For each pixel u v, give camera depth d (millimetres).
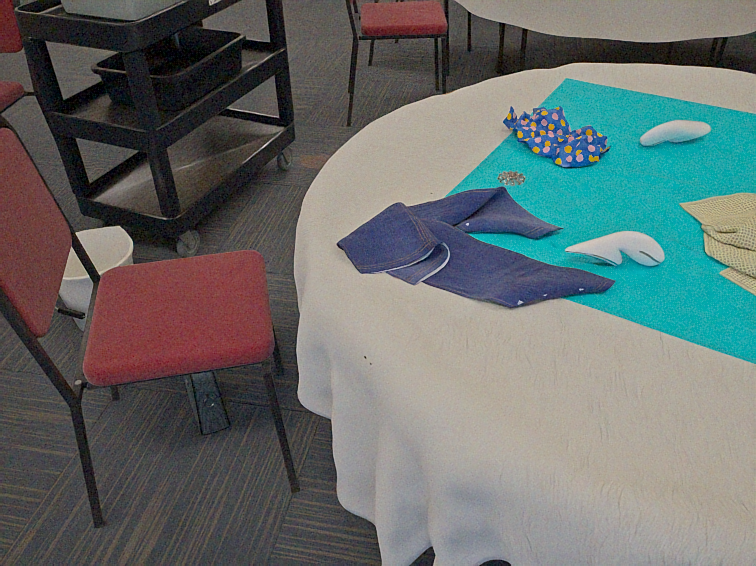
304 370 1261
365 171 1513
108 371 1436
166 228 2377
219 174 2669
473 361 1039
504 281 1182
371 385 1051
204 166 2724
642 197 1404
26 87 3923
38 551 1629
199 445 1868
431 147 1601
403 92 3752
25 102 3753
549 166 1516
